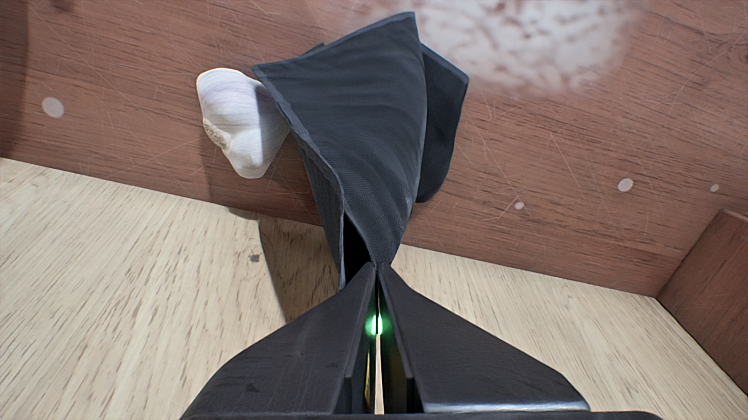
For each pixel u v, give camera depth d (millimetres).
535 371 61
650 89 309
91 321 214
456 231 359
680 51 297
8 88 290
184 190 331
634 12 284
